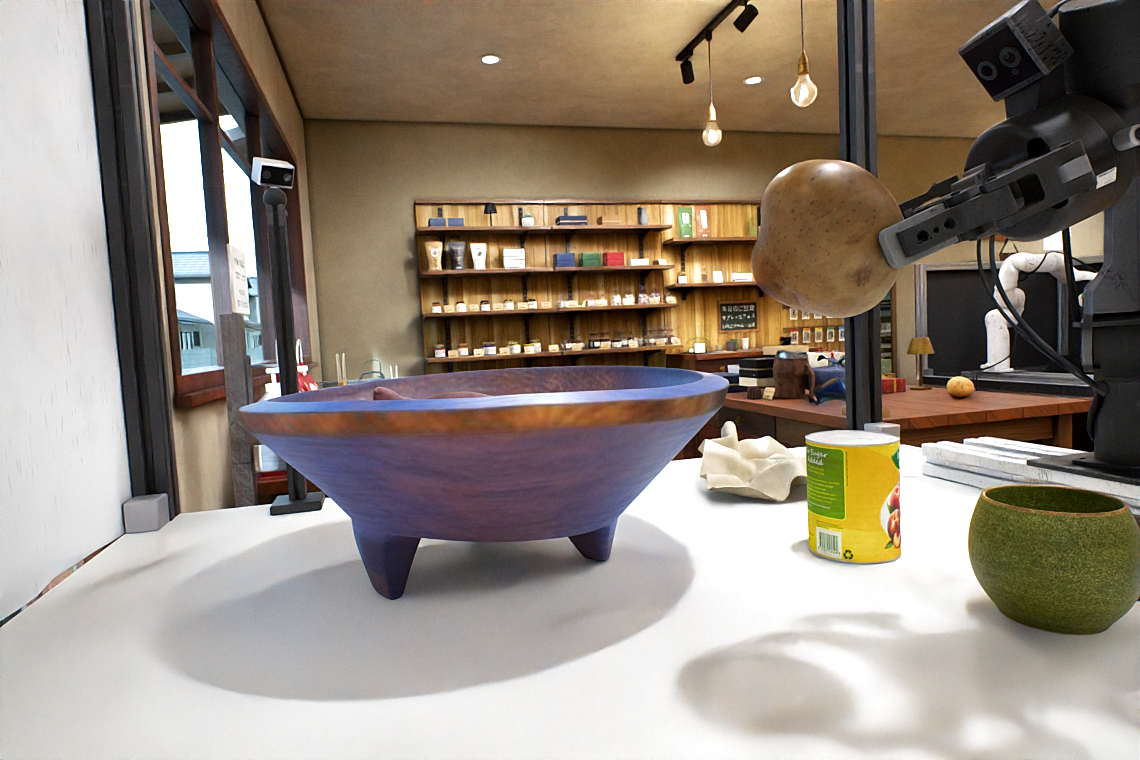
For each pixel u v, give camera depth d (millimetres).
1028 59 384
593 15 3066
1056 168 333
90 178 750
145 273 795
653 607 491
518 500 453
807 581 525
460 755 328
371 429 404
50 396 641
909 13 3209
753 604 487
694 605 491
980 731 326
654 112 4477
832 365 2519
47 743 356
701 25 3224
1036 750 310
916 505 721
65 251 685
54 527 633
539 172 4643
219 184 2146
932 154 5441
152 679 421
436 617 493
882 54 3690
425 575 583
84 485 694
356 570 605
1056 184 331
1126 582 396
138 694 403
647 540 648
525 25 3131
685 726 342
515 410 396
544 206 4640
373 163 4367
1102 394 655
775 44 3486
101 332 749
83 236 722
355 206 4353
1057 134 370
